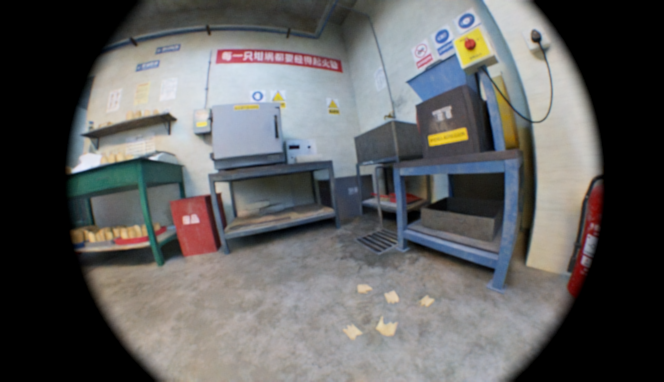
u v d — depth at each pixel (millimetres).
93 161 489
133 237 649
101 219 729
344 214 1604
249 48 1485
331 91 1990
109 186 542
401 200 782
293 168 1162
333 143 2004
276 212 1479
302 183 1830
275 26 1601
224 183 1453
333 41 2001
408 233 757
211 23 1212
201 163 1341
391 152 1141
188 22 1062
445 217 643
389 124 1108
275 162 1174
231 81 1434
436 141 632
